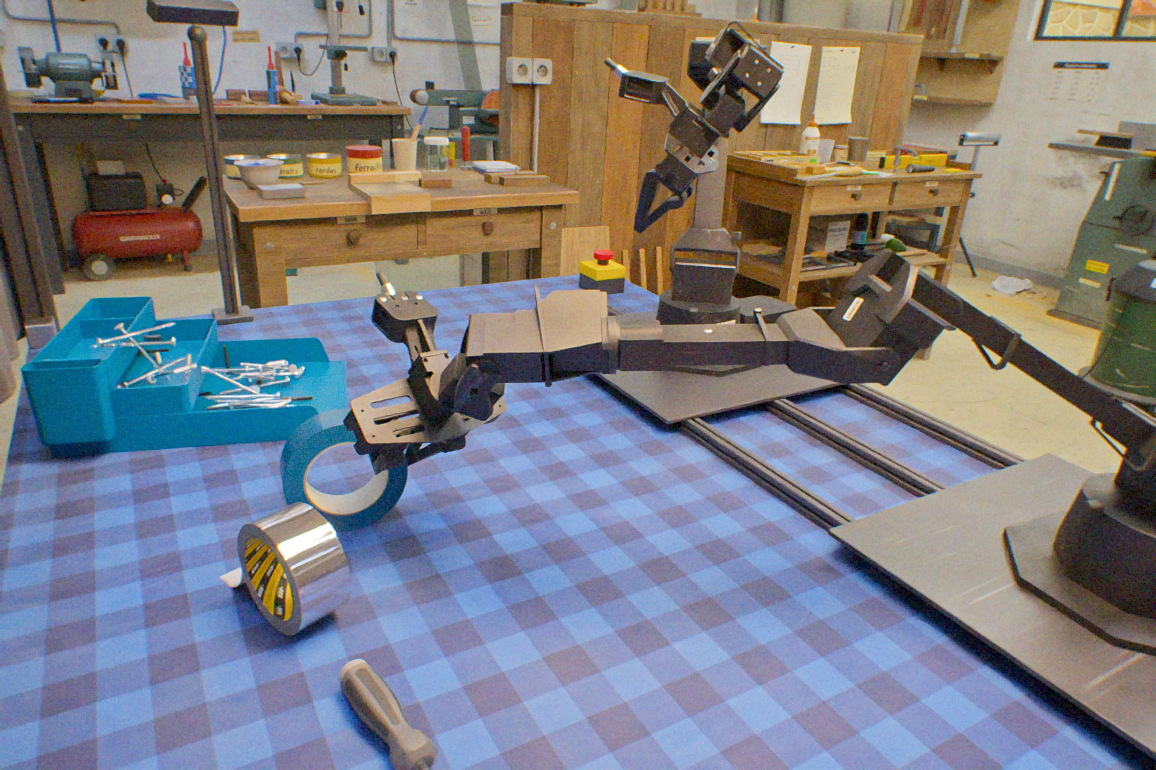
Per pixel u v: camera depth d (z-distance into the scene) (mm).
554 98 2604
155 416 883
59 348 911
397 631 641
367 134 4056
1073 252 3936
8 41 3669
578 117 2673
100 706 556
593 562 740
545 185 2251
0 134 1089
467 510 813
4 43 3628
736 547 773
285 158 2220
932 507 810
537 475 886
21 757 514
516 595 690
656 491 866
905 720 577
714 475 905
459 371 643
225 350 1065
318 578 599
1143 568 635
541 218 2206
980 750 555
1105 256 3808
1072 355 3510
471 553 744
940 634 667
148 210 3902
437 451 753
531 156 2641
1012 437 2688
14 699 558
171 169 4187
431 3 4517
